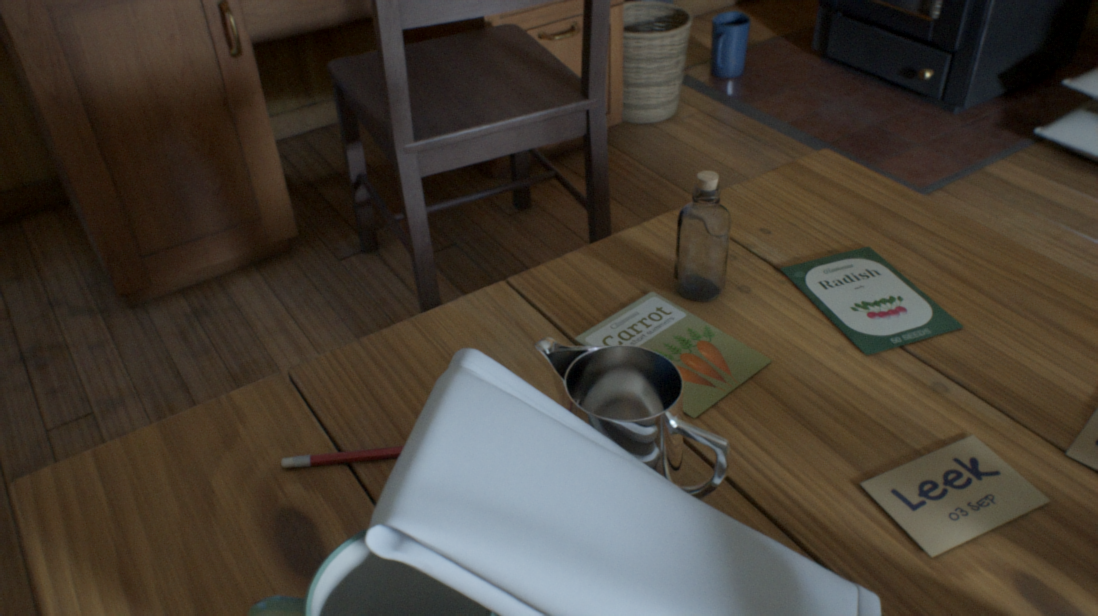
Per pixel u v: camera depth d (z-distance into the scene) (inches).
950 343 25.57
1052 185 87.91
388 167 95.43
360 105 66.03
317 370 25.57
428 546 13.54
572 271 28.96
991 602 18.98
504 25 77.42
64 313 77.08
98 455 23.24
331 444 23.31
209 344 73.06
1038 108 100.06
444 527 13.60
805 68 110.74
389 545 13.88
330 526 21.17
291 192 92.02
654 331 26.26
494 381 17.46
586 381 20.52
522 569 13.69
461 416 15.87
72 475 22.72
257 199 76.92
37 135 87.52
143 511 21.72
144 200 71.81
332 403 24.47
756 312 26.96
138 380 69.85
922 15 96.23
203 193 74.28
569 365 20.39
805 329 26.25
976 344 25.50
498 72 69.56
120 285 73.86
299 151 99.03
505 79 68.47
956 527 20.39
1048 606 18.86
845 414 23.48
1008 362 24.86
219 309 76.71
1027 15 95.61
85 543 21.02
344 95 72.87
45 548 20.95
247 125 73.18
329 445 23.26
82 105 65.46
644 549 15.44
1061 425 22.92
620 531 15.50
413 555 13.84
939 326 26.02
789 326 26.39
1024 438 22.60
